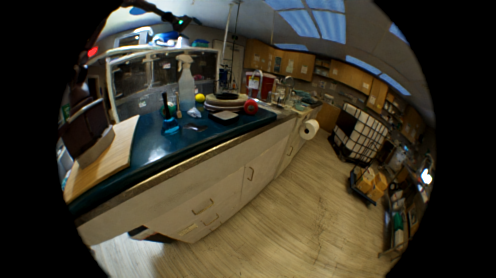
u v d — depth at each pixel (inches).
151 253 14.35
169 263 14.52
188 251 21.10
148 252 14.00
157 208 8.80
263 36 84.74
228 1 25.09
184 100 17.26
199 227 19.90
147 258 11.68
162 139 10.48
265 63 122.96
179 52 47.17
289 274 16.39
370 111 76.04
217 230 30.28
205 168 12.52
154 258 13.31
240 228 32.09
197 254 21.12
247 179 25.41
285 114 25.83
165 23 31.86
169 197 9.82
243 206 36.58
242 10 36.36
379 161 68.73
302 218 35.48
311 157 70.69
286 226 33.06
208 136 11.93
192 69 75.79
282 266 19.59
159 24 28.90
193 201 14.23
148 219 7.93
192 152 10.64
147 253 13.41
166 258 15.67
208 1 22.25
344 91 96.18
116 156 6.02
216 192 17.93
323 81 110.50
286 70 133.12
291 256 22.52
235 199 26.58
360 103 84.48
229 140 13.53
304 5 18.85
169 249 19.11
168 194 9.58
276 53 122.28
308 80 118.26
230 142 13.58
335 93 107.18
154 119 14.90
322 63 99.87
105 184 3.59
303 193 46.23
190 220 15.86
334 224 30.35
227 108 18.08
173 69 63.45
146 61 30.94
